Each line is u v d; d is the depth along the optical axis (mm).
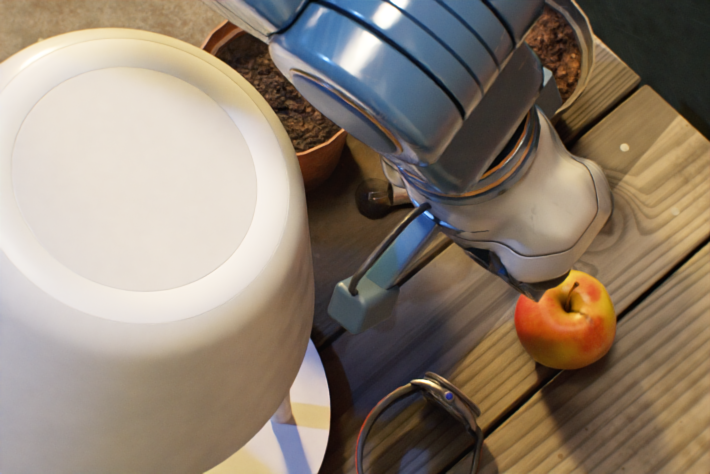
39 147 502
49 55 516
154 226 505
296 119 835
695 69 1176
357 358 857
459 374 854
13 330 493
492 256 631
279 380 587
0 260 484
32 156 500
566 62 851
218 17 1925
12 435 535
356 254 883
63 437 531
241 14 449
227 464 814
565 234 552
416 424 842
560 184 549
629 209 896
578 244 562
